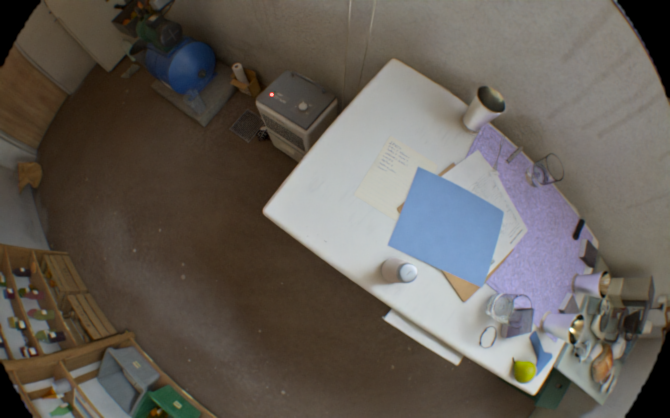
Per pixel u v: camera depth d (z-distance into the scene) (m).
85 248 1.352
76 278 1.246
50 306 0.845
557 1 0.219
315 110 0.964
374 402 1.218
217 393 1.210
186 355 1.251
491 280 0.522
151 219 1.402
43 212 1.394
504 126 0.672
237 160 1.475
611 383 0.480
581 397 0.778
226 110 1.542
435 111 0.605
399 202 0.558
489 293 0.521
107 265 1.336
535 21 0.314
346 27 0.738
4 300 0.462
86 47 1.176
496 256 0.529
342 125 0.592
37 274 0.875
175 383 1.159
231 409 1.191
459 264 0.526
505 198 0.559
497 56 0.484
